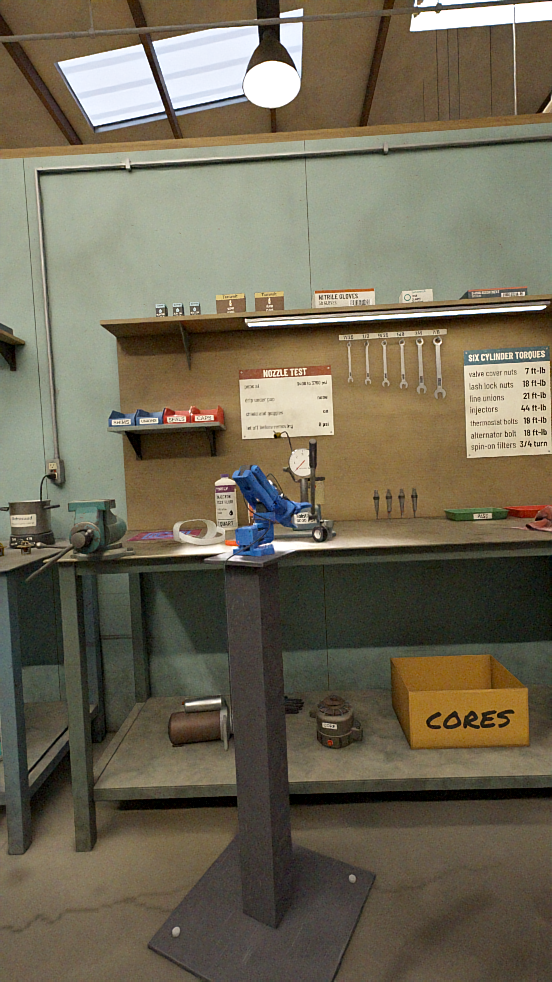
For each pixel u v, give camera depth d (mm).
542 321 2074
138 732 1861
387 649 2168
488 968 1119
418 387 2069
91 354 2147
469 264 2092
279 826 1246
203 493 2139
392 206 2091
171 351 2117
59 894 1371
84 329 2143
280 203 2101
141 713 2009
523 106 6228
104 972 1152
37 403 2161
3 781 1603
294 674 2183
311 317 1931
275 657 1248
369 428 2110
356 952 1168
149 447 2136
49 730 1912
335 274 2108
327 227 2101
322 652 2176
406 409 2103
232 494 1985
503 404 2089
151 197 2113
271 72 3551
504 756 1604
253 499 1290
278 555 1216
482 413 2092
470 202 2082
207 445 2130
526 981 1089
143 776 1588
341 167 2089
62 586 1486
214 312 2127
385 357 2076
